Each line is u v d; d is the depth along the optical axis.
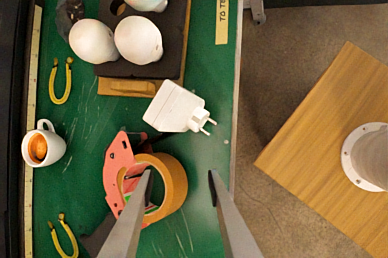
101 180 0.491
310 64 1.060
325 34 1.041
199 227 0.427
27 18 0.524
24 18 0.501
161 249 0.449
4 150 0.483
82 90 0.508
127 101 0.475
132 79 0.462
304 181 0.517
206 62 0.426
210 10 0.425
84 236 0.470
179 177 0.393
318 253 1.039
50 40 0.537
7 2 0.465
